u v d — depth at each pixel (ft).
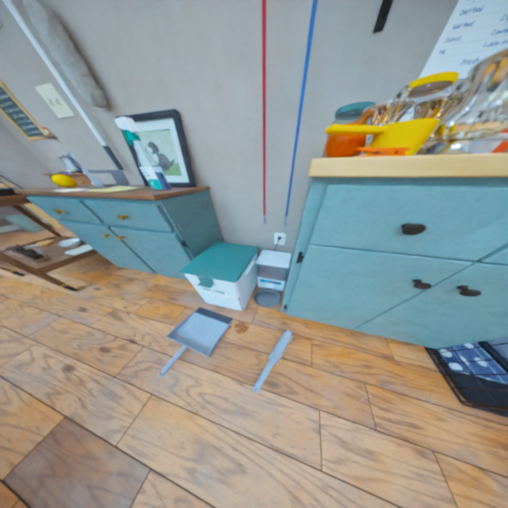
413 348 2.055
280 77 1.336
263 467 1.241
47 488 1.167
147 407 1.564
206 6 1.162
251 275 2.590
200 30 1.255
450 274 0.946
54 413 1.531
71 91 1.770
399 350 2.034
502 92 0.534
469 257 0.829
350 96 1.315
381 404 1.568
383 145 0.741
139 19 1.293
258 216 2.567
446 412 1.512
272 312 2.599
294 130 1.587
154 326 2.384
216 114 1.654
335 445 1.336
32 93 1.989
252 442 1.356
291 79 1.328
